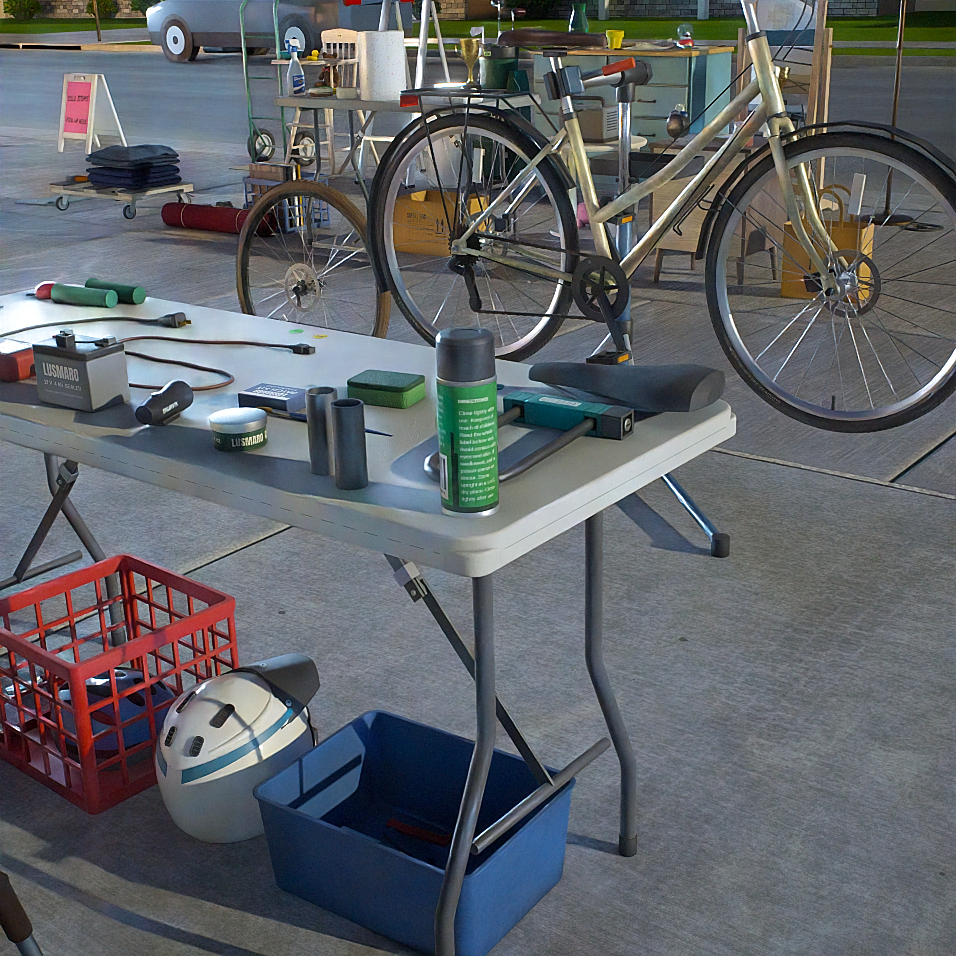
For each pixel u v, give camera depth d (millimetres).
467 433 1464
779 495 3570
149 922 2018
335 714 2571
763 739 2450
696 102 7617
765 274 6112
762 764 2373
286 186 4430
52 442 1855
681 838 2178
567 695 2616
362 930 1989
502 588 3076
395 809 2265
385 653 2796
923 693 2589
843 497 3546
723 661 2728
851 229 5464
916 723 2488
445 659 2765
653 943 1946
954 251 6481
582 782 2335
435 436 1765
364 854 1924
